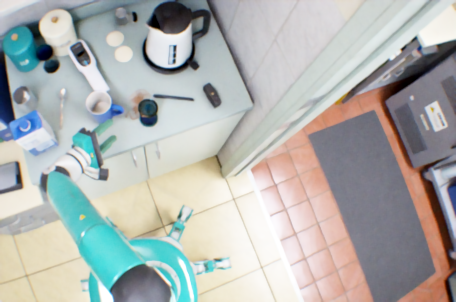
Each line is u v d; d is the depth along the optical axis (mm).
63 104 1142
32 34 1048
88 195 1688
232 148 1774
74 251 1863
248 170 2145
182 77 1238
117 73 1200
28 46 1024
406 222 2259
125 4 1253
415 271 2192
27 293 1751
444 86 1806
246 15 1107
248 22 1113
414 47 1591
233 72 1277
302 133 2263
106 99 1132
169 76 1231
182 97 1211
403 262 2192
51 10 1109
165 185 2039
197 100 1229
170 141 1334
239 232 2054
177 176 2063
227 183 2110
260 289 2000
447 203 2185
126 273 582
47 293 1777
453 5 1639
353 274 2116
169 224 1998
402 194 2298
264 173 2159
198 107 1224
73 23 1212
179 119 1203
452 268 2259
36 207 1316
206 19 1120
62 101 1130
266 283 2013
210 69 1264
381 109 2420
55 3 1085
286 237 2096
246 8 1088
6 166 1173
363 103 2401
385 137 2369
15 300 1723
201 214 2039
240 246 2036
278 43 984
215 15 1360
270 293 2004
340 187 2225
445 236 2301
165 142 1318
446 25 1573
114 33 1225
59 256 1840
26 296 1745
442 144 1966
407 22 591
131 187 2002
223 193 2088
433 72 1851
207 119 1220
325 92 913
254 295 1986
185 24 1042
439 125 1944
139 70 1216
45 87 1143
